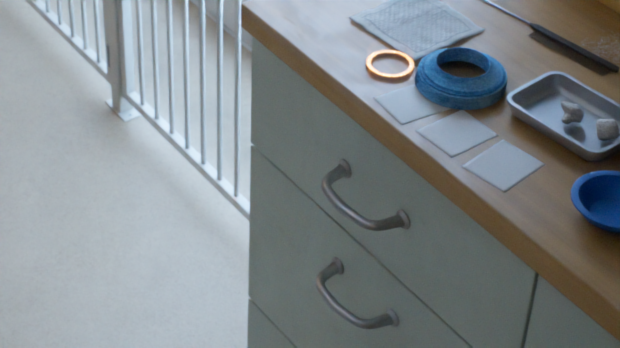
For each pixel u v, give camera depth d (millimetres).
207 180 2526
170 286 2299
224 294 2289
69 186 2496
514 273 1202
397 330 1412
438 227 1279
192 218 2440
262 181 1551
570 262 1119
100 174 2528
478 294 1262
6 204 2449
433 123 1263
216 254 2367
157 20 2953
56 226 2408
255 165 1552
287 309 1613
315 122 1403
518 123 1269
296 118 1433
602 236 1146
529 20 1413
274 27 1382
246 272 2334
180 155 2582
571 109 1251
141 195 2484
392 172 1312
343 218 1424
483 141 1244
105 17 2581
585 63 1353
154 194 2488
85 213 2439
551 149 1239
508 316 1233
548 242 1137
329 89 1327
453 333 1322
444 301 1315
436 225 1280
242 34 2883
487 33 1390
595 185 1181
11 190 2481
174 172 2541
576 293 1113
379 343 1454
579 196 1163
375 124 1279
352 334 1498
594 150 1211
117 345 2186
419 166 1242
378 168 1331
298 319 1598
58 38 2882
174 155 2582
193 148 2497
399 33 1376
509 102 1264
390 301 1403
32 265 2326
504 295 1227
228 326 2230
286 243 1555
